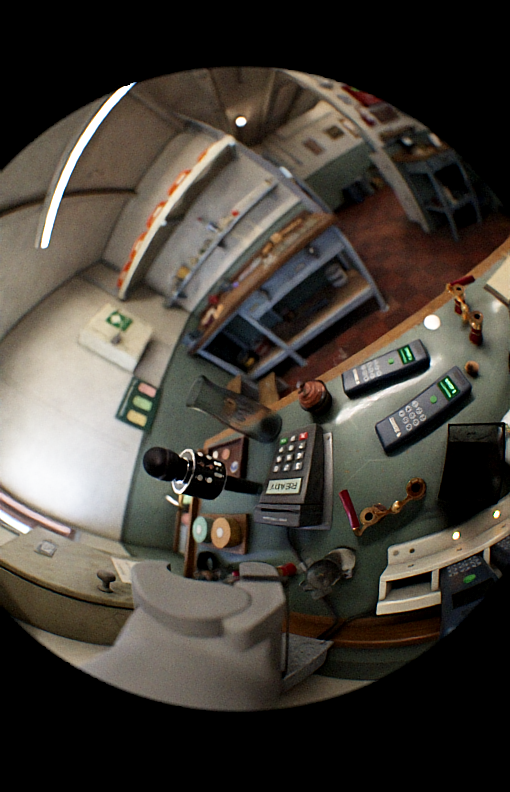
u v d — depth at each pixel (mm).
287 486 275
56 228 534
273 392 1602
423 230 938
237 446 516
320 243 949
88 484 736
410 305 1026
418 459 180
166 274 1651
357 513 215
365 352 332
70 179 311
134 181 814
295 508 231
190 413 1435
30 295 689
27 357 705
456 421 148
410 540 130
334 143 1268
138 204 1047
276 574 77
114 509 764
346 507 200
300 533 266
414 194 629
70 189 377
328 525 235
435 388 179
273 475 316
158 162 745
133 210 1085
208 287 1626
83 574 118
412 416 198
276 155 1779
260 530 329
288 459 312
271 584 64
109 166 455
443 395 166
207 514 463
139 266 1282
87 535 542
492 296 100
